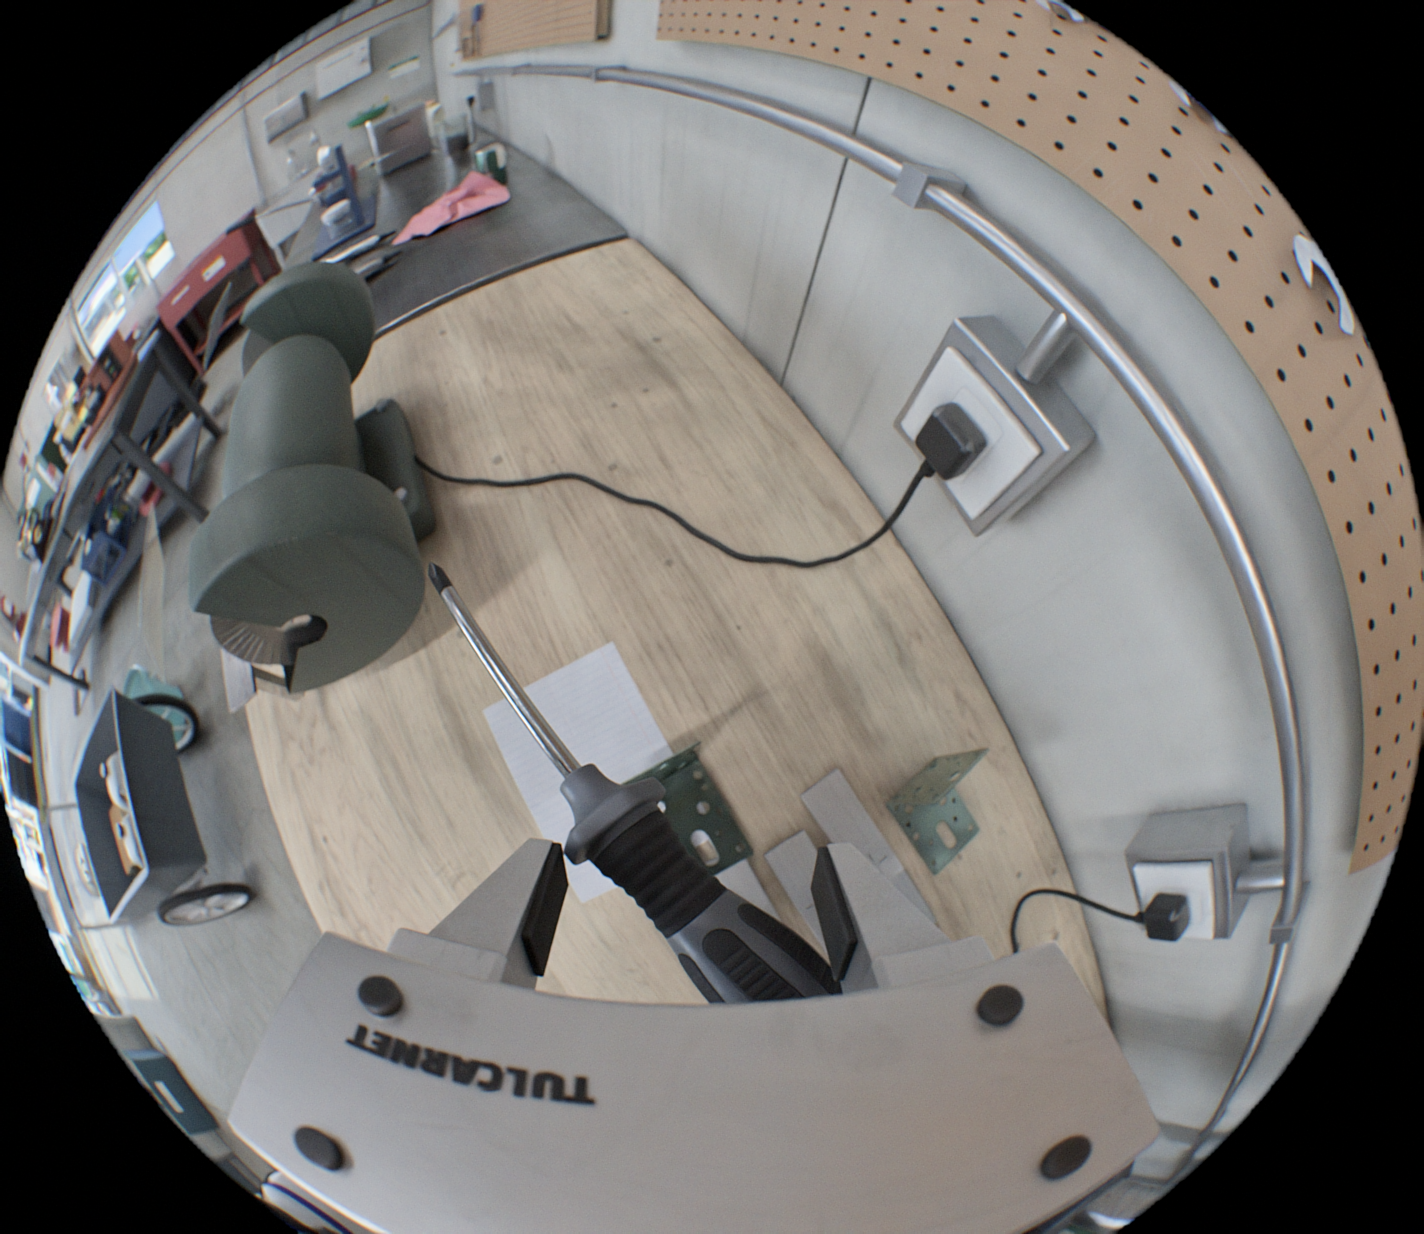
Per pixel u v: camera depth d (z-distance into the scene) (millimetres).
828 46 129
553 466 469
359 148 1266
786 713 420
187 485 1141
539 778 388
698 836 386
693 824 383
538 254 581
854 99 180
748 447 491
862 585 458
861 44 112
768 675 428
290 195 1038
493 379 499
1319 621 88
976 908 379
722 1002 82
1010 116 98
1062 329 174
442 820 368
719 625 436
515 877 89
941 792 325
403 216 650
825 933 91
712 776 401
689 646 429
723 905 93
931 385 272
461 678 405
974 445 248
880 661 439
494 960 63
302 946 966
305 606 238
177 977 664
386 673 399
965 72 88
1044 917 376
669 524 459
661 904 92
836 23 101
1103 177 86
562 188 667
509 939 71
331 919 323
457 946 64
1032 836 401
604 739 402
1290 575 108
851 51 123
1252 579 122
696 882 96
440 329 524
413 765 379
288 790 353
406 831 361
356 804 362
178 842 633
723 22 147
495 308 538
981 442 250
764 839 388
